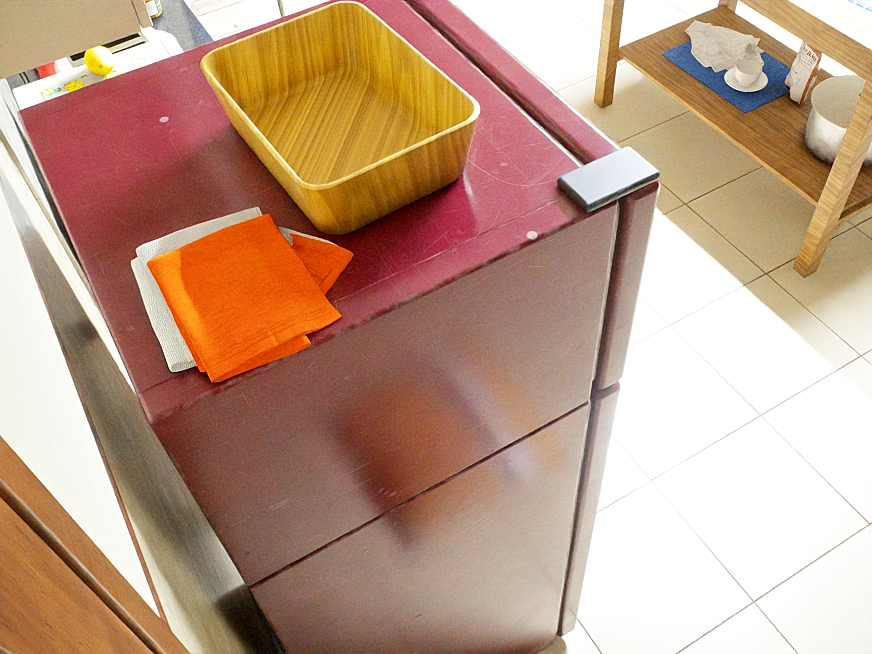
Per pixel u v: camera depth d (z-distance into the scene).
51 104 1.114
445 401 1.037
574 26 3.800
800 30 2.387
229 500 0.942
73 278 1.440
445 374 0.995
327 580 1.201
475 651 1.787
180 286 0.852
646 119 3.362
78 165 1.032
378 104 1.062
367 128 1.033
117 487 0.792
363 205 0.900
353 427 0.971
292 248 0.892
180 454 0.844
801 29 2.382
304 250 0.903
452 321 0.930
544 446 1.272
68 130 1.077
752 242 2.915
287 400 0.874
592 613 2.152
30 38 1.280
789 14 2.397
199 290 0.850
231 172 1.006
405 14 1.198
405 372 0.950
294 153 1.012
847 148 2.410
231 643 1.121
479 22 3.866
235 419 0.851
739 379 2.568
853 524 2.257
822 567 2.190
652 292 2.802
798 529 2.258
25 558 0.392
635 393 2.558
